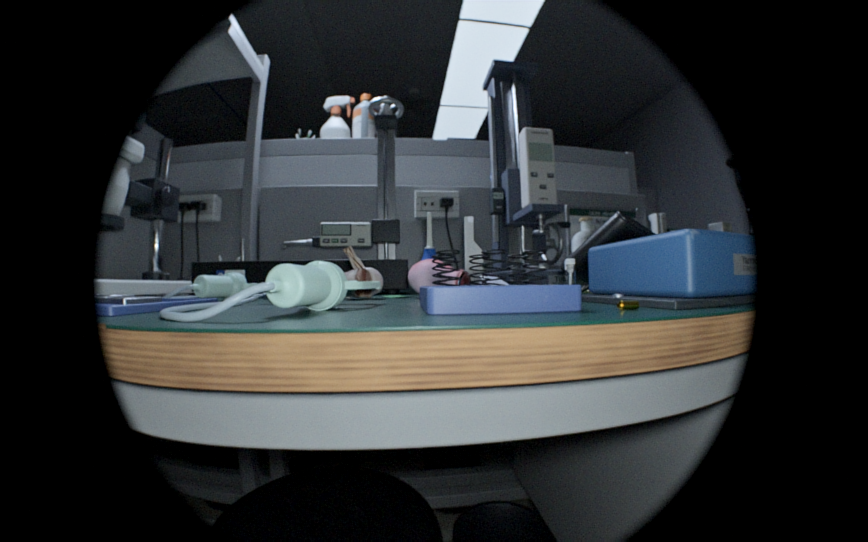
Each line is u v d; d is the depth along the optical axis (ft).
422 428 0.475
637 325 0.441
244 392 0.453
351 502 1.276
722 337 0.457
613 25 6.207
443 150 2.760
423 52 7.873
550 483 1.825
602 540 1.198
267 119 10.962
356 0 5.948
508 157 2.261
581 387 0.499
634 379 0.508
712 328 0.455
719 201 7.241
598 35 6.734
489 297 0.568
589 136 12.660
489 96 2.283
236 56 2.164
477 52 7.730
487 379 0.419
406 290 2.611
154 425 0.436
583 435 1.502
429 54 7.958
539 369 0.426
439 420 0.478
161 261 1.844
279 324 0.445
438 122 11.661
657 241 0.652
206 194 2.356
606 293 0.859
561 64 8.152
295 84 8.851
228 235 2.491
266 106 10.074
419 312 0.616
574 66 8.182
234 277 1.151
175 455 3.659
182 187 2.548
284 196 2.539
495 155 2.273
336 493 1.334
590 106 10.293
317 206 2.562
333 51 7.655
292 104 9.956
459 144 2.774
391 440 0.471
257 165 2.493
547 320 0.456
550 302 0.578
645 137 10.071
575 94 9.630
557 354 0.428
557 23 6.541
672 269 0.609
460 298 0.564
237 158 2.606
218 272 1.601
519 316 0.519
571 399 0.497
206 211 2.351
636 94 9.192
